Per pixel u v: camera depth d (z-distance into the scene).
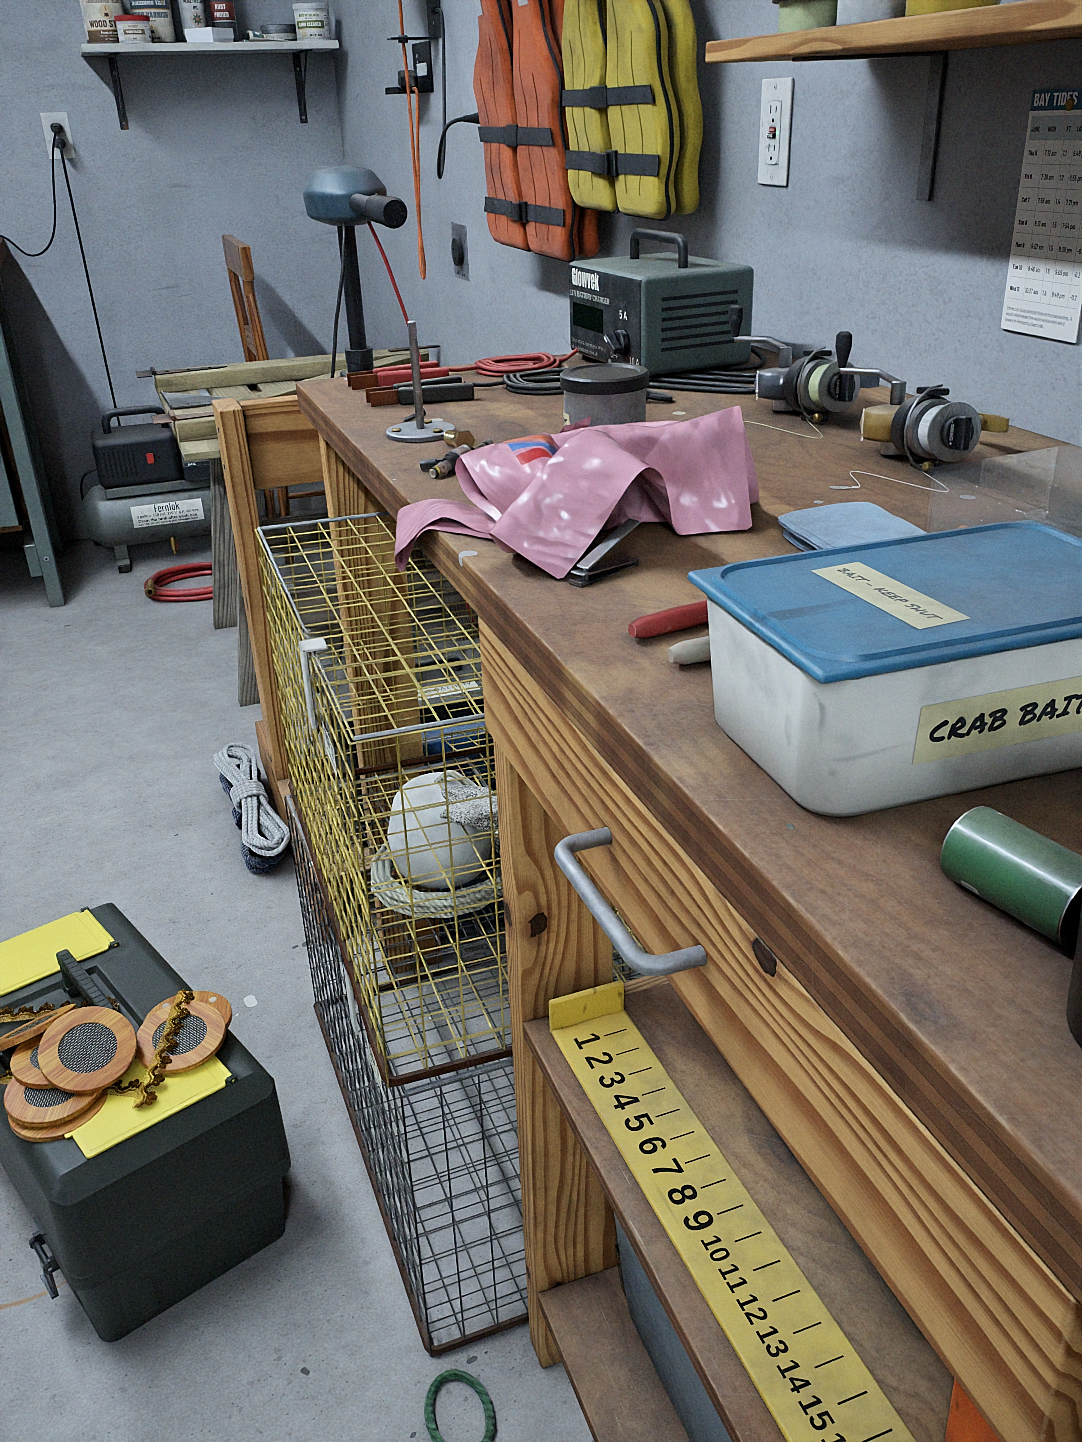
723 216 1.631
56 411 3.722
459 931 1.956
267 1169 1.376
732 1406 0.756
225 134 3.572
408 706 1.694
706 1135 0.943
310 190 1.906
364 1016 1.220
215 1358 1.316
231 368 2.917
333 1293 1.381
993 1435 0.666
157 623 3.230
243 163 3.619
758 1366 0.772
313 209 1.916
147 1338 1.341
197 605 3.339
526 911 1.027
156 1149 1.274
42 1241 1.343
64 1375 1.306
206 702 2.783
